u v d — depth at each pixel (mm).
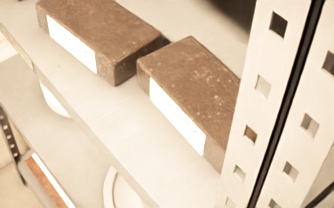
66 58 749
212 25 809
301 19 247
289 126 300
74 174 1078
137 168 620
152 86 667
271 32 272
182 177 613
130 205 1018
